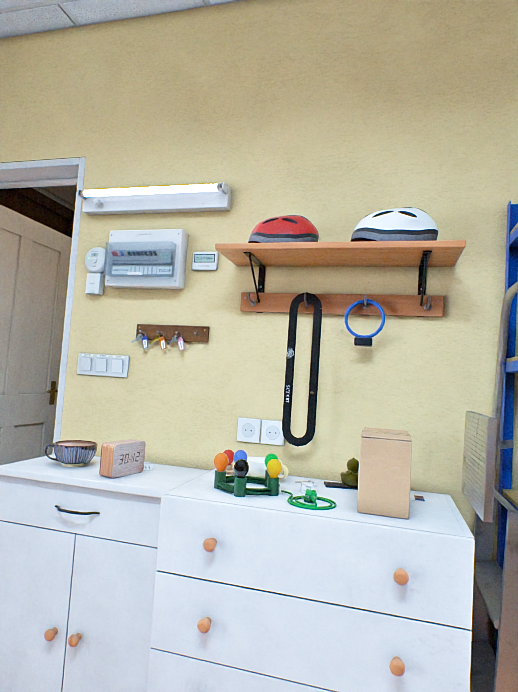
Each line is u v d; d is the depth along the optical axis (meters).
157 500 1.428
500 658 1.046
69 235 4.388
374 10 1.736
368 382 1.634
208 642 1.220
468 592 1.073
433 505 1.370
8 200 3.731
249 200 1.804
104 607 1.444
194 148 1.883
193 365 1.809
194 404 1.795
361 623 1.127
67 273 3.167
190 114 1.900
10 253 2.706
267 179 1.792
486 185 1.586
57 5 1.962
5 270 2.676
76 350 1.950
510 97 1.588
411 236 1.427
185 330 1.814
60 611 1.482
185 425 1.797
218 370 1.781
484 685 1.194
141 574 1.422
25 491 1.551
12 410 2.755
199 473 1.669
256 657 1.185
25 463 1.647
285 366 1.715
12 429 2.762
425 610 1.093
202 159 1.870
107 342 1.915
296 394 1.696
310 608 1.160
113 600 1.438
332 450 1.647
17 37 2.167
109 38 2.033
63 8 1.983
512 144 1.575
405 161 1.662
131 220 1.932
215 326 1.798
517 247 1.525
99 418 1.896
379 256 1.523
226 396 1.764
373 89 1.713
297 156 1.768
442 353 1.579
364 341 1.578
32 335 2.901
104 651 1.433
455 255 1.455
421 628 1.092
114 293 1.925
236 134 1.840
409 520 1.200
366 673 1.115
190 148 1.888
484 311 1.555
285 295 1.718
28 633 1.506
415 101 1.670
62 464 1.651
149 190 1.823
